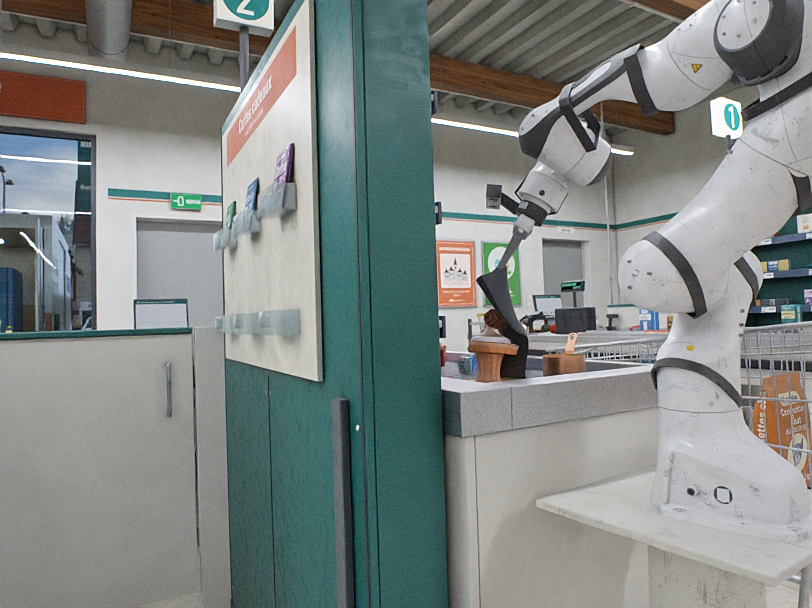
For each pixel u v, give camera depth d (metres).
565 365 1.162
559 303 4.924
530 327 3.987
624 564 1.004
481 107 7.386
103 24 3.834
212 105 5.834
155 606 1.944
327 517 0.969
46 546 1.607
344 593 0.860
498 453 0.883
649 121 7.436
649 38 5.735
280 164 1.120
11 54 3.877
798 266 3.014
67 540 1.634
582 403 0.960
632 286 0.752
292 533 1.158
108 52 4.225
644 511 0.770
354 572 0.864
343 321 0.893
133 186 5.432
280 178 1.100
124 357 1.737
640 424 1.042
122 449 1.720
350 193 0.862
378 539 0.822
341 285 0.899
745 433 0.745
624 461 1.017
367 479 0.818
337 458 0.879
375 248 0.844
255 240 1.357
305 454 1.073
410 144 0.883
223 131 1.800
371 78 0.856
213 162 5.810
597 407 0.977
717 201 0.714
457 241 7.196
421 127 0.894
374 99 0.857
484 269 7.376
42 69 5.103
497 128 5.923
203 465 1.826
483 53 5.851
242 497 1.595
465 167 7.336
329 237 0.945
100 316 5.237
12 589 1.560
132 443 1.734
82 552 1.651
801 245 2.999
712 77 0.784
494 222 7.510
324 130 0.963
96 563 1.666
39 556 1.597
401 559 0.836
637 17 5.182
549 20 5.299
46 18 4.332
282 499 1.221
